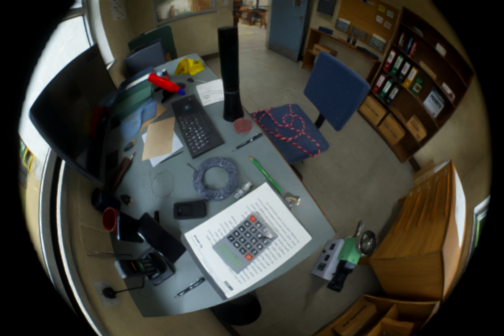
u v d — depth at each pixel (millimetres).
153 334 139
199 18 1679
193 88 737
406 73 870
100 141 294
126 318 115
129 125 590
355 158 1436
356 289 742
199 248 334
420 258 291
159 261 309
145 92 738
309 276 865
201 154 513
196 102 651
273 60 2543
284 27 2156
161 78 594
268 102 1804
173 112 635
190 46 2071
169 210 411
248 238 346
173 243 338
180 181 465
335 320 560
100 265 191
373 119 1654
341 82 680
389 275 514
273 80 2103
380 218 1082
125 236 244
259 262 326
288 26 2074
